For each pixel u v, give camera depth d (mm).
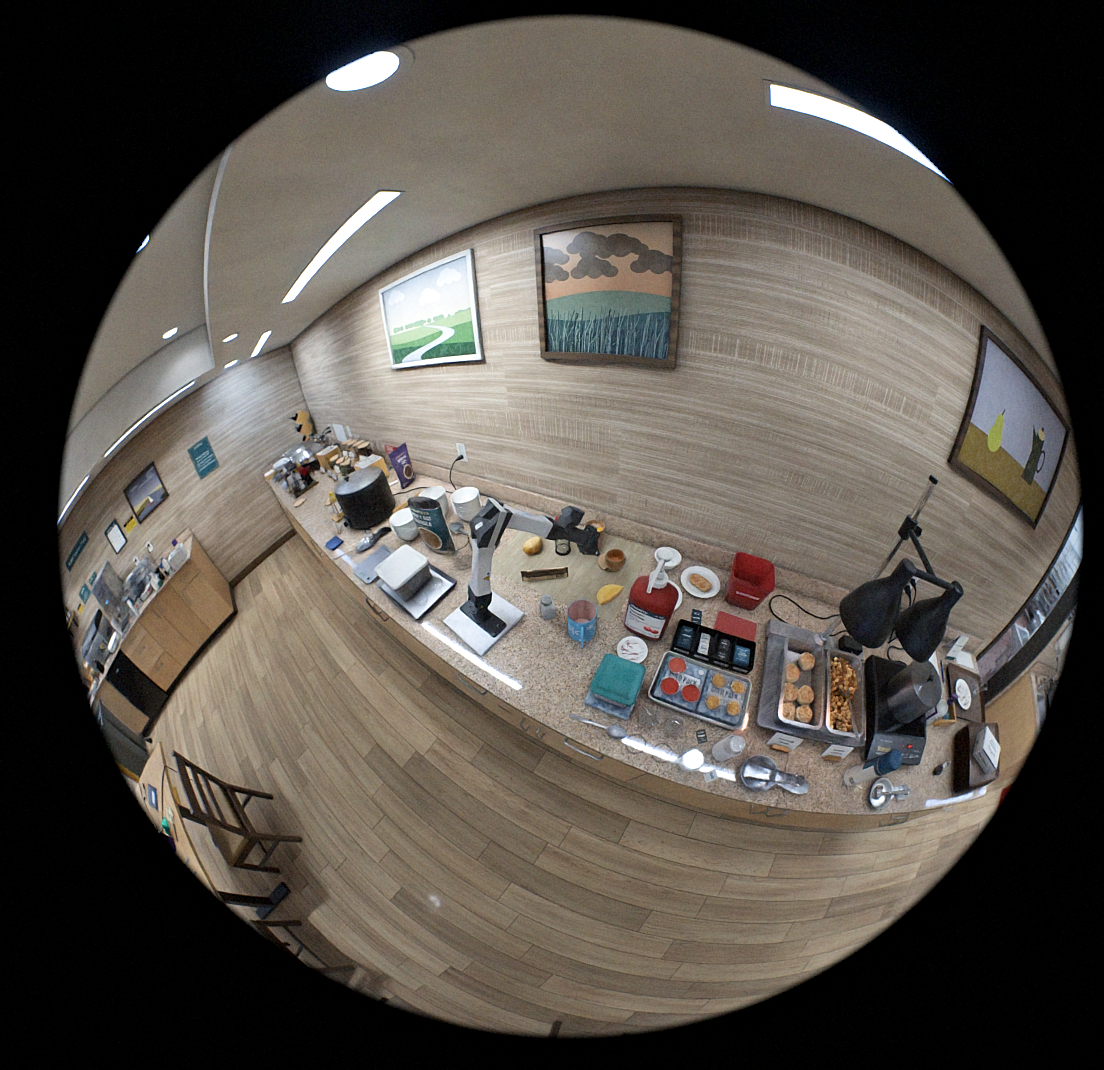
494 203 597
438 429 1604
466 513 1430
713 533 1135
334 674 1611
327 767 1074
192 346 750
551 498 1463
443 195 466
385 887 566
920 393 424
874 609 420
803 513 881
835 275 412
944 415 389
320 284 849
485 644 944
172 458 1148
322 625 1931
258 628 1788
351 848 702
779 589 1071
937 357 321
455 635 983
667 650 918
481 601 931
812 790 457
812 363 611
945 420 393
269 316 878
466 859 829
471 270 896
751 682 787
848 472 711
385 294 1153
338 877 501
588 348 937
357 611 2078
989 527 355
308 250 459
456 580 1189
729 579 1054
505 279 895
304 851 541
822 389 635
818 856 547
